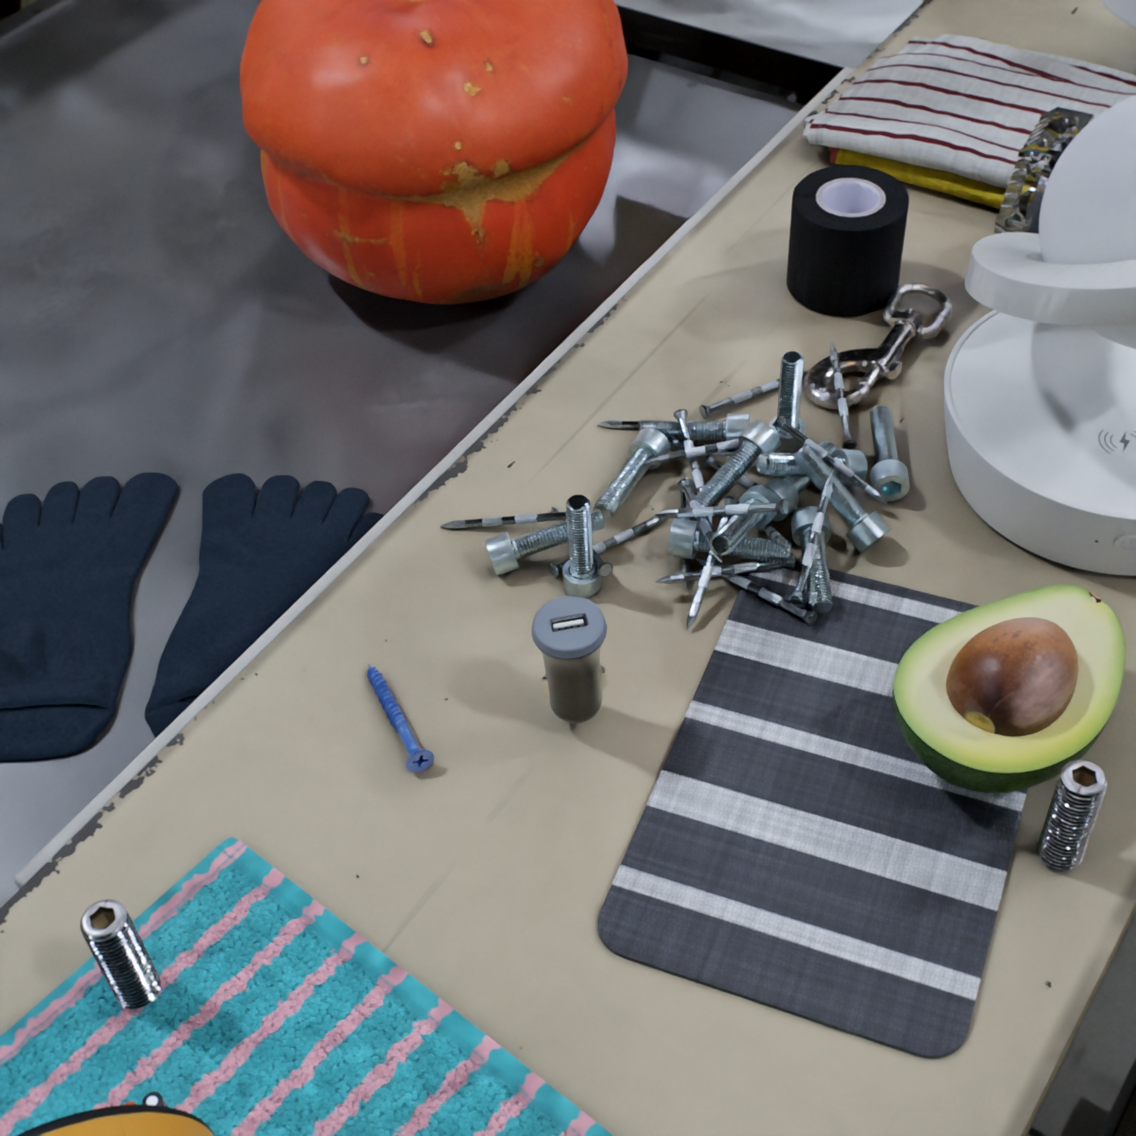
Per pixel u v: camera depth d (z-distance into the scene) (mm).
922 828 572
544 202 980
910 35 958
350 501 935
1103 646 578
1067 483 632
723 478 680
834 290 766
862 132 845
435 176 930
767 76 1260
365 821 588
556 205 986
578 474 710
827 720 607
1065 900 551
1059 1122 1488
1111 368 679
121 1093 515
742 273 805
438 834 583
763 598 651
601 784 594
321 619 658
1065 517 630
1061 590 598
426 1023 527
